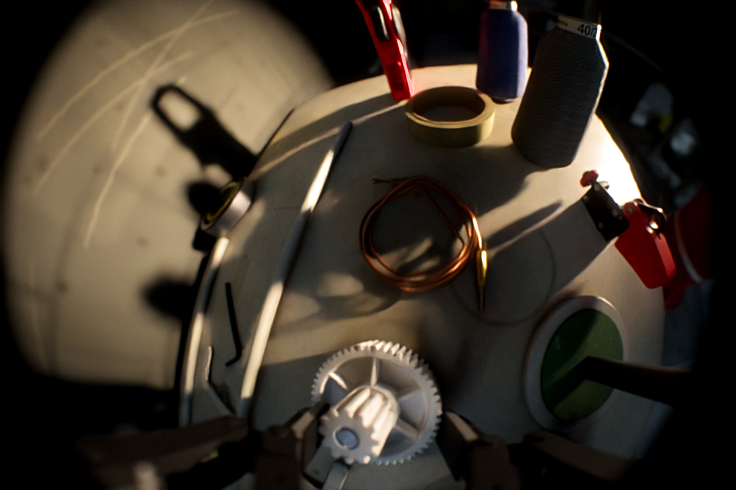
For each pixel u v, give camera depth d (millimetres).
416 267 121
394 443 69
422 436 60
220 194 251
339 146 198
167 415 146
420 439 60
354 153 194
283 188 223
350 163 190
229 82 227
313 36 358
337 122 243
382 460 59
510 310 85
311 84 414
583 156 86
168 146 174
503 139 128
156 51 93
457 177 134
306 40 343
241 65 231
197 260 249
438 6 1931
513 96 124
